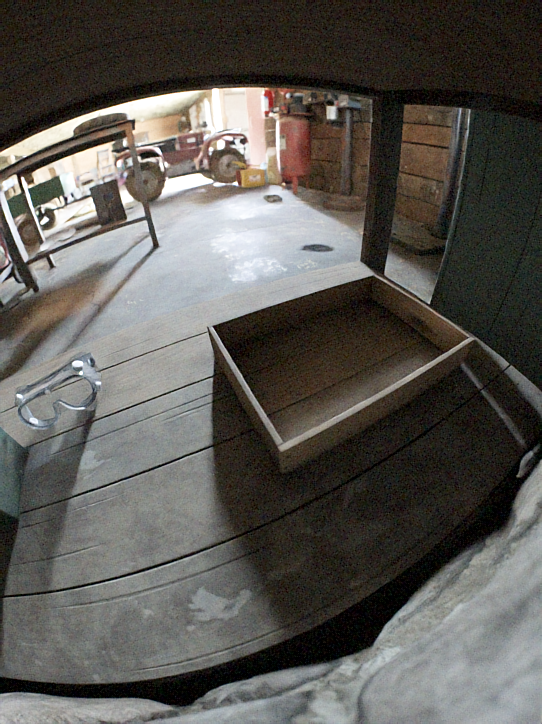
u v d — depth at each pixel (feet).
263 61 0.915
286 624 0.703
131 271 4.550
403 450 1.173
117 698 0.414
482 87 0.763
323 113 6.662
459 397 1.360
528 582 0.251
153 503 1.046
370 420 1.221
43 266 5.980
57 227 11.215
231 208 7.558
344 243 4.818
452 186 4.039
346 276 2.413
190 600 0.764
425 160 4.940
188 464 1.186
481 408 1.290
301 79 1.252
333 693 0.358
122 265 4.859
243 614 0.733
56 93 0.599
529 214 1.345
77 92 0.706
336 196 6.801
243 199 8.551
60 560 0.808
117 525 0.962
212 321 1.991
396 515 0.963
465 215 1.869
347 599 0.753
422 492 1.017
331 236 5.128
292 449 1.002
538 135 0.941
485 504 1.262
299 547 0.910
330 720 0.236
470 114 1.313
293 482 1.109
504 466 1.031
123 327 3.203
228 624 0.704
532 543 0.368
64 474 1.122
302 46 0.718
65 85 0.567
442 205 4.396
